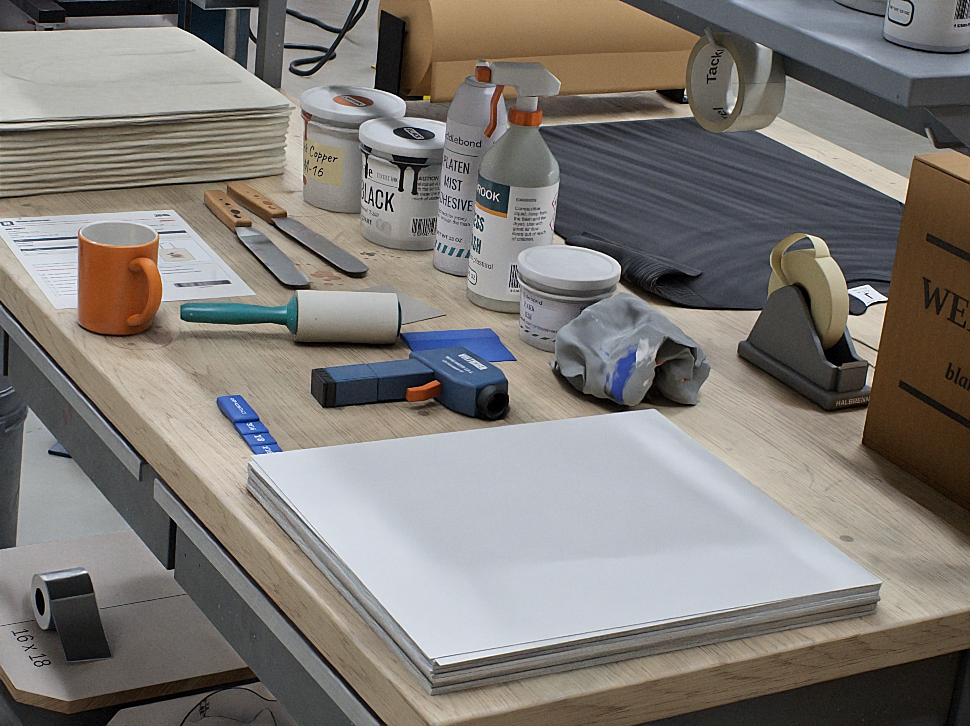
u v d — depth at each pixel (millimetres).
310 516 1761
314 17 7264
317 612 1694
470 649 1587
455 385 2046
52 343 2179
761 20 1681
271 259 2373
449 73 3063
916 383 2108
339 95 2590
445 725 1548
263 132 2646
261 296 2290
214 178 2627
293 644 1746
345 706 1673
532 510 1812
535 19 3103
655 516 1826
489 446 1924
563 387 2143
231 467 1898
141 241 2179
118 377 2055
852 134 6577
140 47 2824
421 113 3153
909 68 1558
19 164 2492
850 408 2274
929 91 1551
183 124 2585
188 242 2421
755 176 3012
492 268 2299
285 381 2086
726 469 1929
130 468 2028
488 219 2285
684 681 1654
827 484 1992
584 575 1713
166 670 2753
